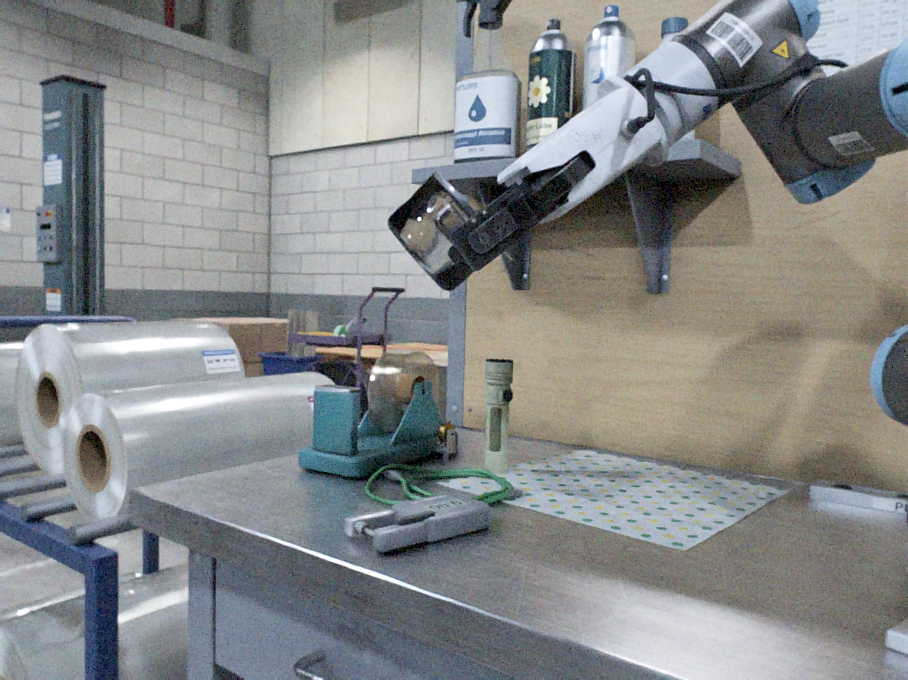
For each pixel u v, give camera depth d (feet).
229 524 2.254
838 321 2.838
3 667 3.875
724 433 3.114
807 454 2.920
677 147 2.698
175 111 22.212
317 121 23.515
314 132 23.615
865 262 2.776
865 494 2.613
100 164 16.684
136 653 4.110
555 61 3.171
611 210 3.392
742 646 1.542
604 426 3.449
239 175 24.177
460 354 3.945
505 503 2.549
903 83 1.329
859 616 1.707
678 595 1.798
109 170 20.700
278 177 24.938
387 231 22.020
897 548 2.191
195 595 2.602
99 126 16.614
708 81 1.678
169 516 2.450
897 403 1.911
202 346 4.410
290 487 2.677
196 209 22.978
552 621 1.635
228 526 2.254
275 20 24.589
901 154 2.694
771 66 1.689
